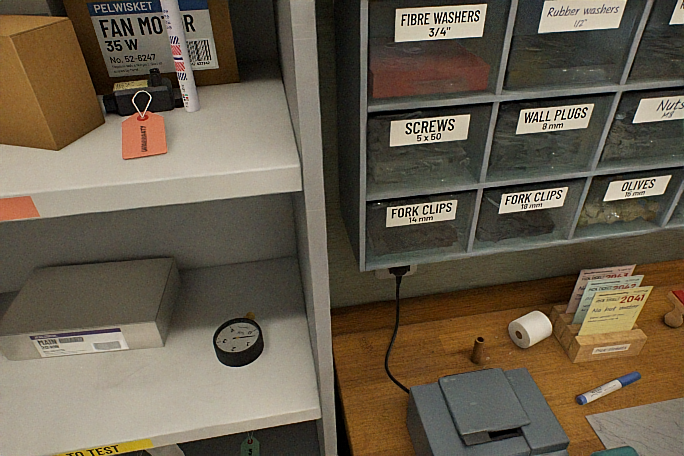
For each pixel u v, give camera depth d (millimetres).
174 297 677
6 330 579
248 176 351
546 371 838
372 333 916
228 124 417
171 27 396
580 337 837
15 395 560
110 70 471
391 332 917
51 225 658
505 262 911
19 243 665
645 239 946
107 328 586
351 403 791
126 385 570
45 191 329
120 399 554
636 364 848
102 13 441
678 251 988
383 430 751
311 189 361
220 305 678
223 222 707
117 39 457
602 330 845
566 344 867
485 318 944
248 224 717
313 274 413
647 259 984
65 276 660
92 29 447
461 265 894
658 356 861
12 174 347
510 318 943
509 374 711
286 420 545
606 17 480
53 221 655
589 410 774
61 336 584
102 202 341
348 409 782
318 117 328
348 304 900
